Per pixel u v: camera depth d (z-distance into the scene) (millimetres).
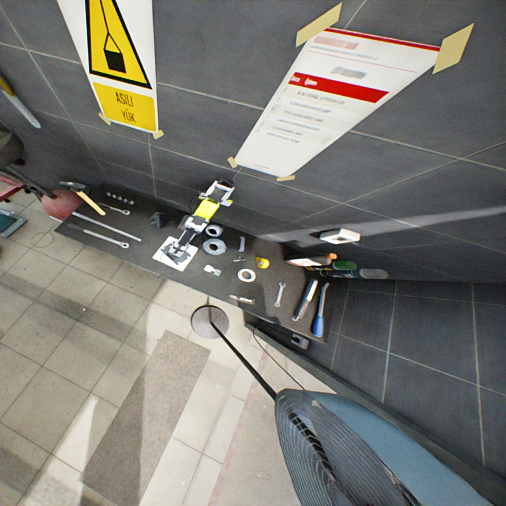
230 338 1469
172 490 1119
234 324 1512
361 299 900
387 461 284
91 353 1409
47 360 1385
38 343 1430
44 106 606
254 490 1126
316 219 618
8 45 434
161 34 297
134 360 1395
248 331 1492
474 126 258
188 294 1605
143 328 1487
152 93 404
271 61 276
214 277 849
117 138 619
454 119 259
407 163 338
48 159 1098
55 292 1592
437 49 209
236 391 1327
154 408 1277
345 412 374
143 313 1534
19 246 1764
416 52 216
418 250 565
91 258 1727
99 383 1332
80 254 1741
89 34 338
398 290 787
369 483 335
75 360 1388
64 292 1594
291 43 250
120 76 395
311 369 822
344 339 862
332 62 251
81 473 1142
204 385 1339
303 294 814
